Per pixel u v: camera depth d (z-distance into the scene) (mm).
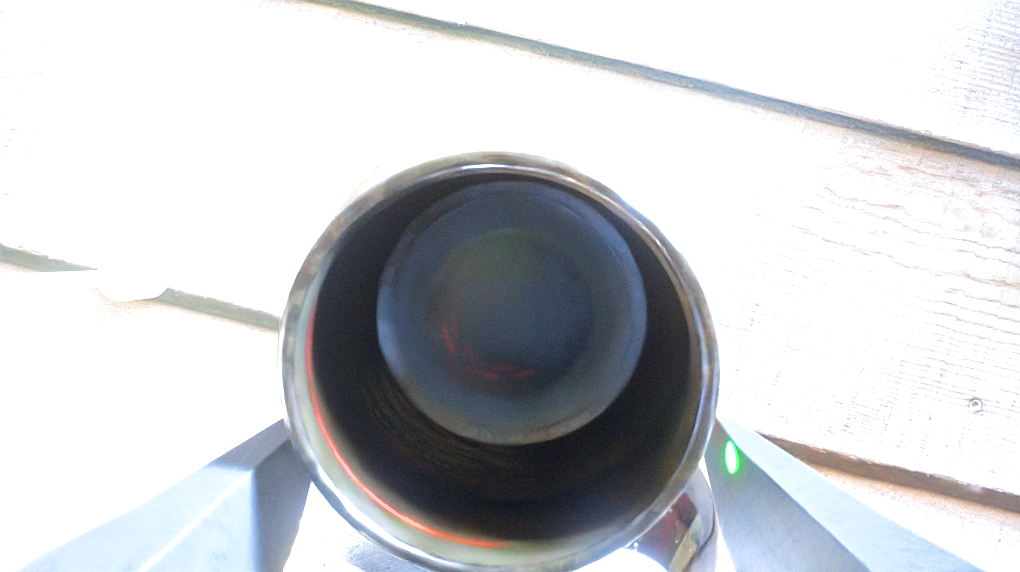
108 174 315
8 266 318
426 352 142
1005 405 309
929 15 303
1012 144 304
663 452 103
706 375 91
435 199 135
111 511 321
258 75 311
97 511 322
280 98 312
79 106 314
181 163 314
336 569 257
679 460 93
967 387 309
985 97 303
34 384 320
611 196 88
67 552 78
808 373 310
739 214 308
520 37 308
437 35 309
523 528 111
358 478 104
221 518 91
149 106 313
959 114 304
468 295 141
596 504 111
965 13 302
